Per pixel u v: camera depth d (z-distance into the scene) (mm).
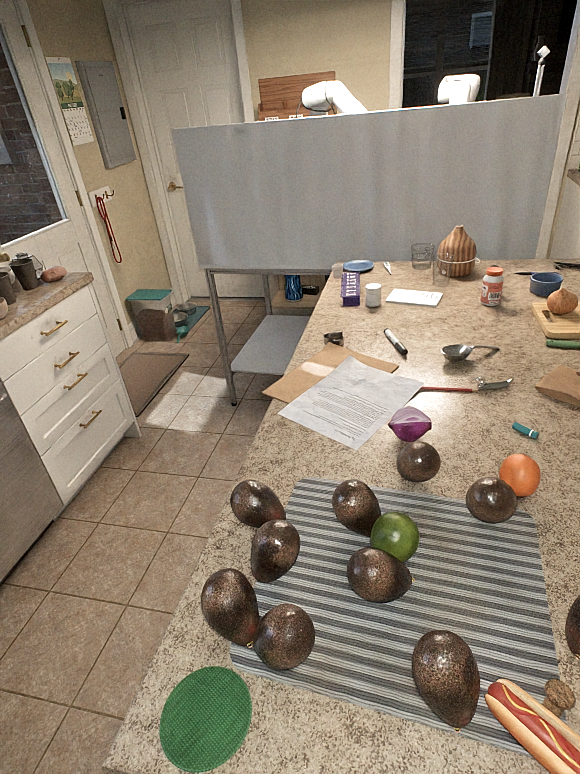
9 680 1536
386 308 1486
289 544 662
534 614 629
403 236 1920
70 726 1406
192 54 3186
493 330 1301
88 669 1539
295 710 563
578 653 572
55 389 1923
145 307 3678
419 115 1689
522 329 1291
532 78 6331
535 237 1804
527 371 1118
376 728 540
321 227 2000
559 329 1236
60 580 1835
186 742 543
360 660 600
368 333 1355
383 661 596
